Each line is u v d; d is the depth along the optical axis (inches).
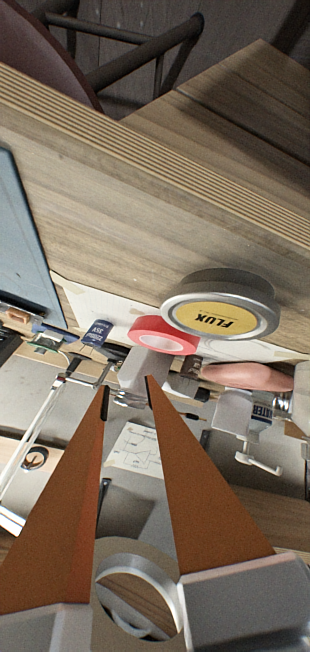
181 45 17.17
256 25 15.44
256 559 2.01
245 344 6.88
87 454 3.62
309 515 20.25
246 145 5.51
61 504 2.92
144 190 2.76
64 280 5.89
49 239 4.33
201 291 3.32
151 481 21.42
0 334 16.95
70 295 6.86
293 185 5.36
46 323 11.92
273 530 14.93
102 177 2.74
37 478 18.87
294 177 5.61
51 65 9.01
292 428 25.66
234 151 5.11
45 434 20.35
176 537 2.31
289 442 27.98
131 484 20.80
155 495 21.03
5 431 19.53
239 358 8.48
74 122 2.54
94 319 8.67
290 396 10.36
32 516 2.86
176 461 3.14
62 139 2.44
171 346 7.85
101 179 2.77
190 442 3.39
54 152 2.60
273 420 28.61
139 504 20.34
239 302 3.27
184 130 4.75
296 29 15.17
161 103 4.97
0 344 16.93
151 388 5.00
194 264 3.88
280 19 14.97
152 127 4.35
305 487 26.01
